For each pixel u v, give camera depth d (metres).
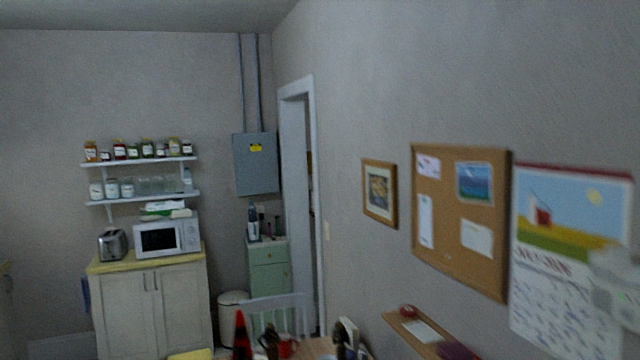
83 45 3.155
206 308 3.277
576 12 0.815
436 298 1.396
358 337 1.971
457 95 1.194
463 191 1.185
